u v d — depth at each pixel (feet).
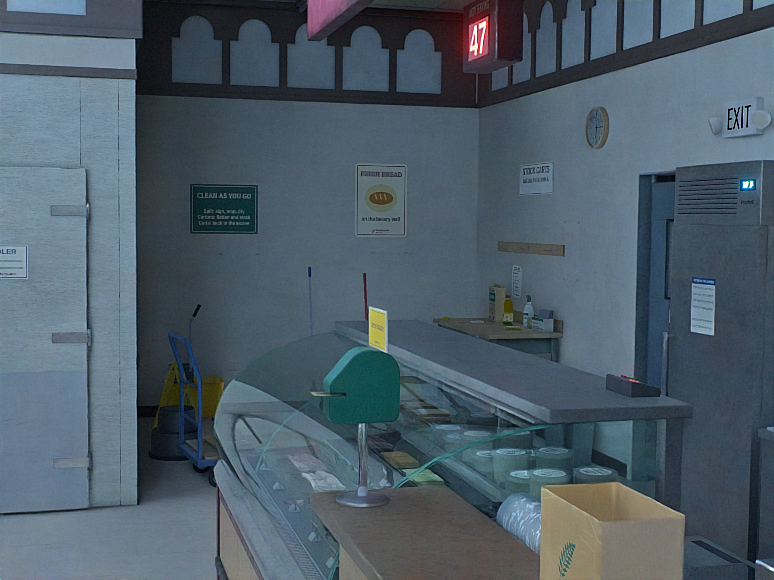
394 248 33.532
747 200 15.718
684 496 17.387
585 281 26.805
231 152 32.021
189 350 22.968
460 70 33.640
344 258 33.136
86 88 21.304
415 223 33.656
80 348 21.334
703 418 16.834
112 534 20.019
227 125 31.937
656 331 24.013
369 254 33.335
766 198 15.423
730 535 16.150
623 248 24.898
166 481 24.100
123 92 21.493
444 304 34.083
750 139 20.115
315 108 32.592
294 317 32.849
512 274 31.381
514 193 31.200
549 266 28.881
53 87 21.141
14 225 20.858
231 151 32.019
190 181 31.764
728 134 20.512
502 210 32.108
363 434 7.976
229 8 31.662
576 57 27.188
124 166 21.593
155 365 31.852
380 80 33.054
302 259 32.795
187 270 31.913
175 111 31.517
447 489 8.401
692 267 17.108
